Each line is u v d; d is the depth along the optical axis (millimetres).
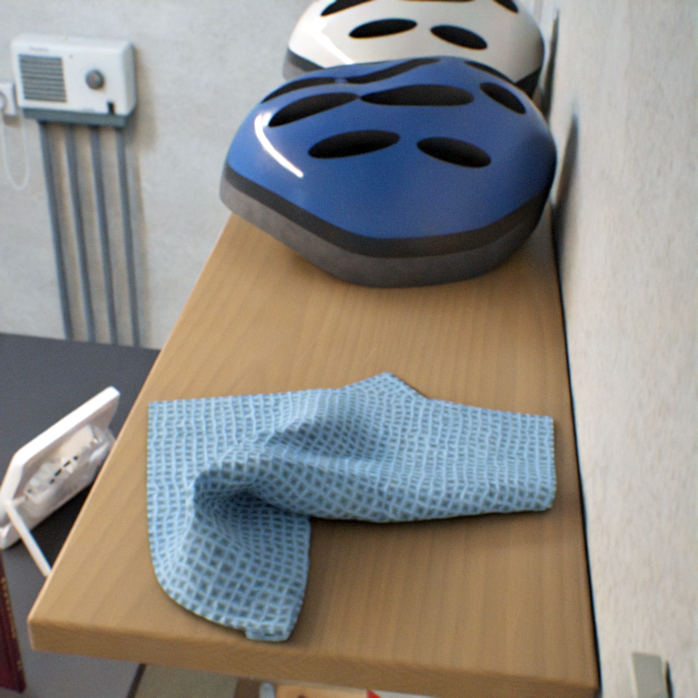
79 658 1425
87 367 2009
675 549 373
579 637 506
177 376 676
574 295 721
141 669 1435
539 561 549
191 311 745
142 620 504
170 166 2673
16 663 1345
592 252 652
